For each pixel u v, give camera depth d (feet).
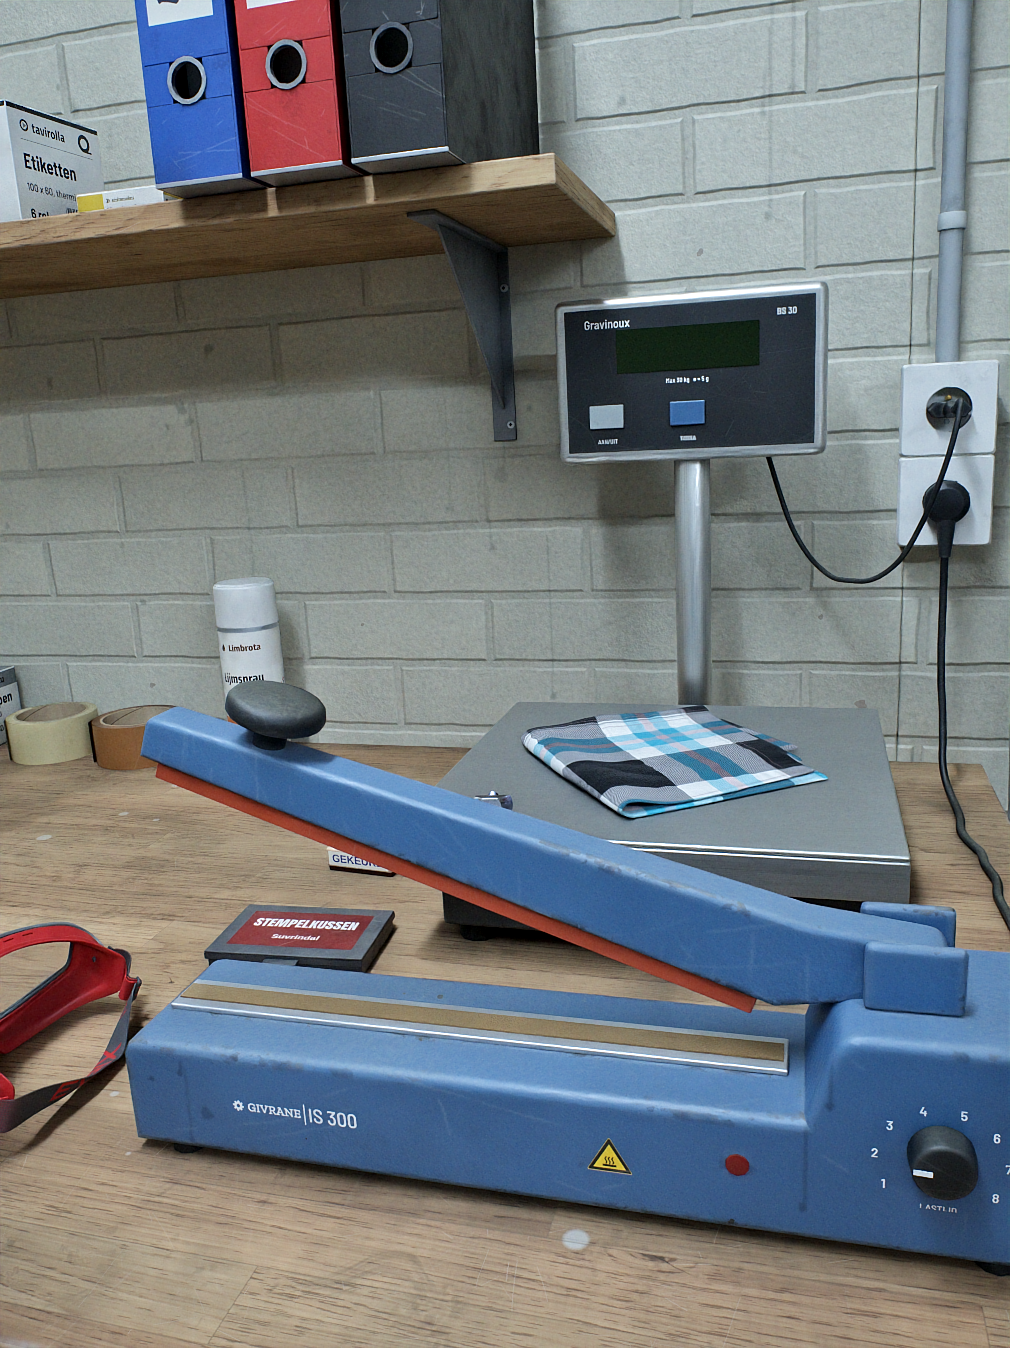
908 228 3.122
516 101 3.034
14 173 3.076
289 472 3.829
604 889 1.539
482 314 3.297
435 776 3.587
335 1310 1.426
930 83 3.020
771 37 3.098
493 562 3.706
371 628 3.890
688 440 3.002
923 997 1.420
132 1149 1.774
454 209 2.781
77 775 3.805
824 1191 1.448
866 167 3.113
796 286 2.839
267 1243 1.552
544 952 2.362
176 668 4.152
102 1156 1.760
